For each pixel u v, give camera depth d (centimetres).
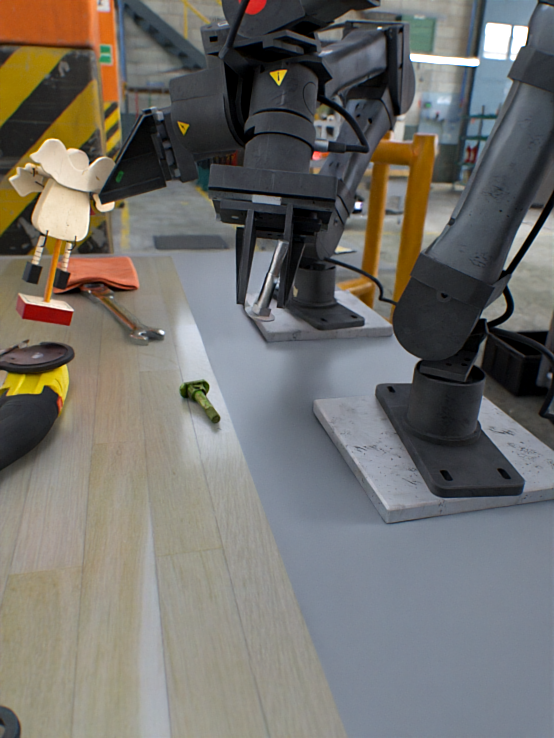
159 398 59.7
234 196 44.8
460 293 43.9
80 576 36.2
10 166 149.3
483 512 44.5
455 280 43.7
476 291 43.4
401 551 40.1
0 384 61.2
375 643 32.8
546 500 46.2
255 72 47.4
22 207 154.0
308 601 35.5
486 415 56.4
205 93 48.4
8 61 139.9
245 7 42.4
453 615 34.9
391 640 33.0
